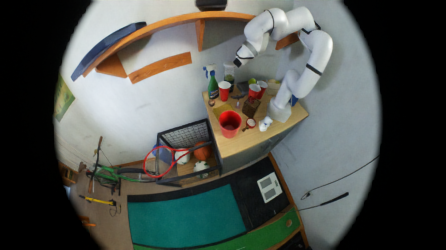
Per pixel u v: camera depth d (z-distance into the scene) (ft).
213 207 2.886
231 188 3.326
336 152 1.041
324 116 1.350
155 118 2.365
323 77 1.170
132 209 2.355
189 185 3.430
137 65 1.281
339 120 0.964
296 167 2.414
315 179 1.607
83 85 0.697
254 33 0.779
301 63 1.623
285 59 2.064
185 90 2.124
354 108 0.576
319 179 1.466
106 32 0.538
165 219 2.442
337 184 0.864
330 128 1.213
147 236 1.769
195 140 3.918
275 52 2.009
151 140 2.962
